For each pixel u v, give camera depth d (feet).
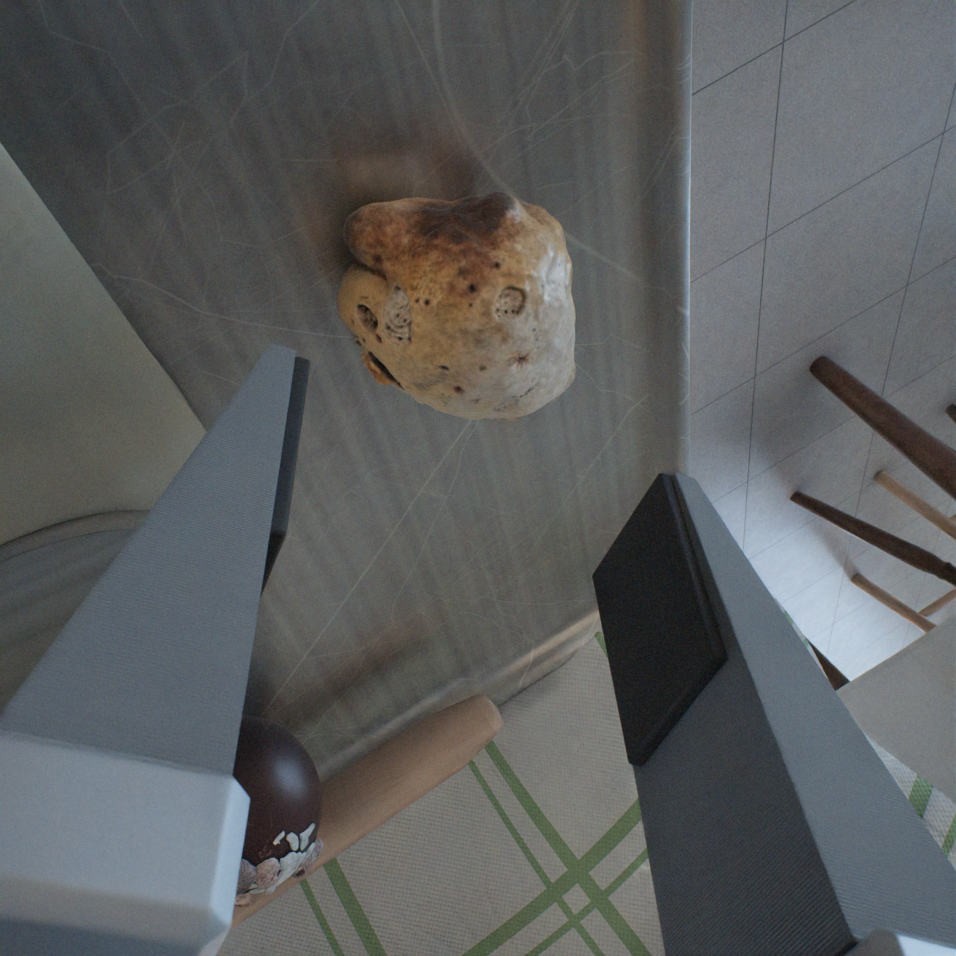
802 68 4.945
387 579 0.804
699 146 4.935
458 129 0.562
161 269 0.527
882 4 4.939
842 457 7.891
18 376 0.501
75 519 0.580
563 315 0.538
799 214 5.662
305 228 0.554
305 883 1.030
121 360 0.523
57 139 0.462
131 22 0.446
